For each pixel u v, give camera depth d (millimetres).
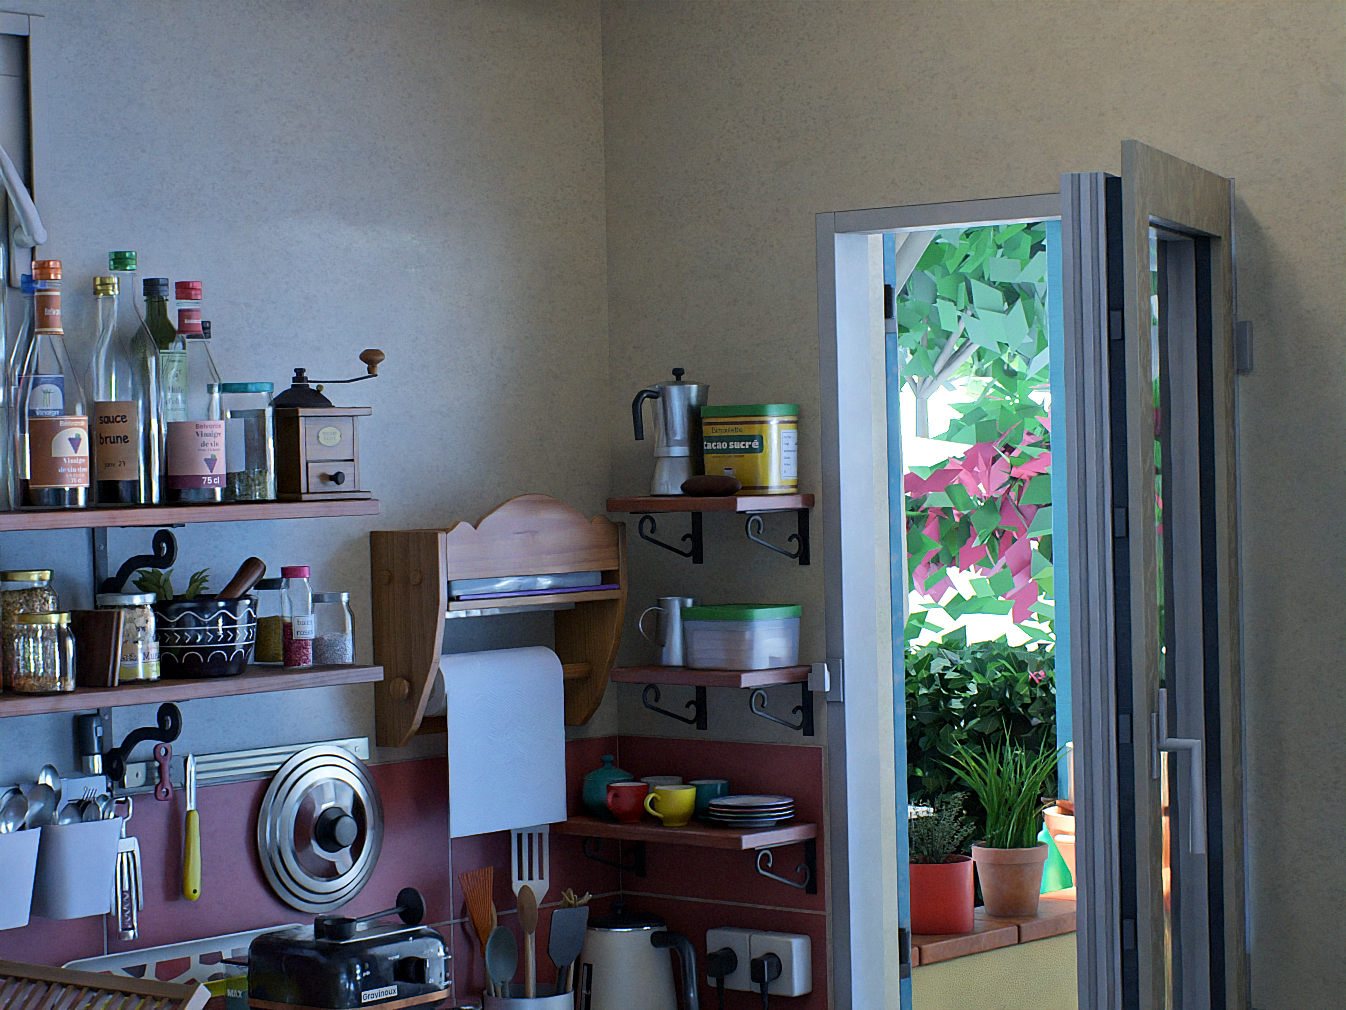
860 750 4456
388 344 4385
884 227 4362
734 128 4537
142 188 4071
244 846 4177
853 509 4448
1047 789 8804
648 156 4649
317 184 4291
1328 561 3913
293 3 4261
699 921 4612
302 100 4272
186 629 3926
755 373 4524
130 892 4013
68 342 3983
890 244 4622
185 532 4120
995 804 5533
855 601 4450
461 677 4343
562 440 4639
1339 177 3888
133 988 3608
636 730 4698
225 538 4169
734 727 4569
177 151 4114
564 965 4402
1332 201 3895
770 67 4488
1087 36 4128
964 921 5363
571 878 4634
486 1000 4417
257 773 4207
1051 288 8291
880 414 4548
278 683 3973
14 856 3767
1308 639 3935
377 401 4370
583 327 4673
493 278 4536
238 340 4187
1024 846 5537
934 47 4294
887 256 4618
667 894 4653
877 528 4542
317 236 4290
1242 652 4000
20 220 3899
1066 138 4155
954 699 8935
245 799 4179
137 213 4065
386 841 4364
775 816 4431
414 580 4291
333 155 4313
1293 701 3952
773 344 4500
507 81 4560
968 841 8957
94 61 4016
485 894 4432
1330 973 3928
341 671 4051
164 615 3930
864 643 4464
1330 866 3924
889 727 4560
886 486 4558
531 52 4596
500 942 4400
